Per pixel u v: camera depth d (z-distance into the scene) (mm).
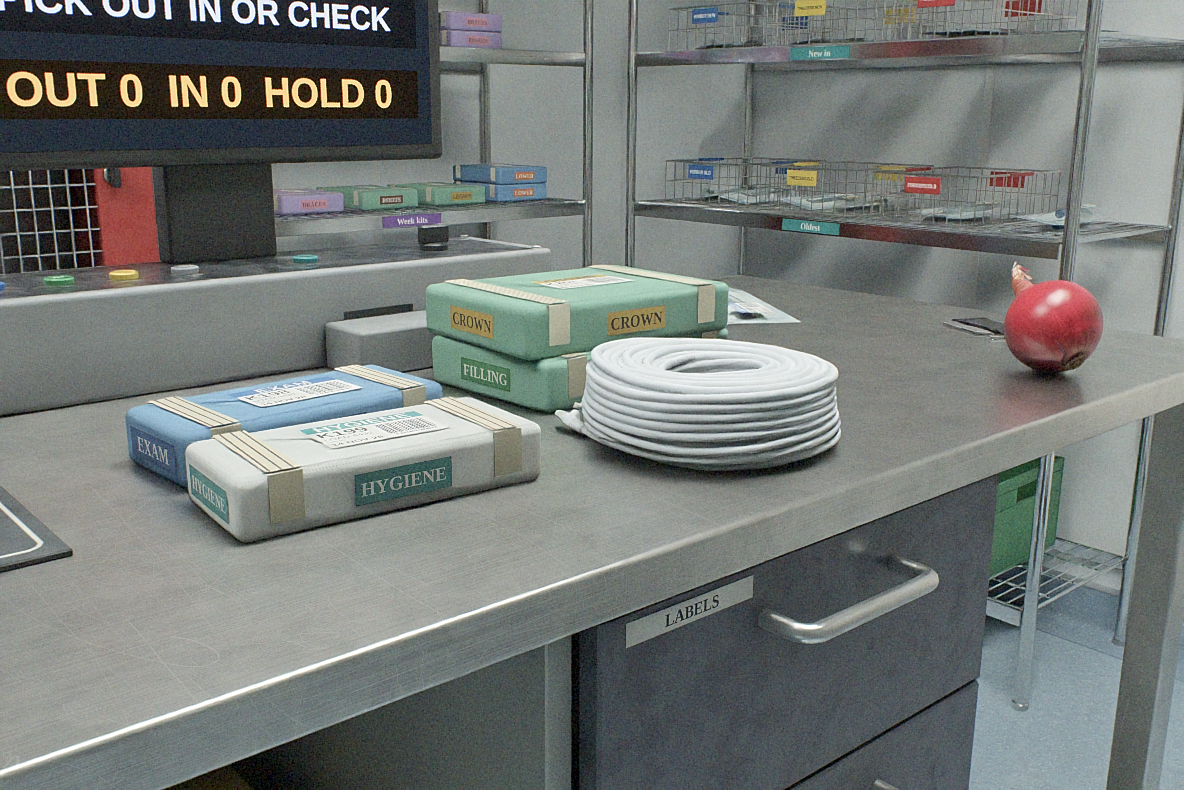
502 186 2741
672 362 787
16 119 883
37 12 878
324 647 478
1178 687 2282
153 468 696
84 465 718
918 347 1087
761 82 2993
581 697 604
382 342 951
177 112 962
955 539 805
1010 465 815
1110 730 2123
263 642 482
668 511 641
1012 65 2468
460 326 891
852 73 2778
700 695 648
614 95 3378
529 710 608
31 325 827
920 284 2726
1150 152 2280
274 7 1000
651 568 583
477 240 1191
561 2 3188
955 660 839
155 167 990
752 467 706
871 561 739
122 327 870
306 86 1033
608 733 602
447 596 528
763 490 677
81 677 452
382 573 554
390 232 2967
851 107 2795
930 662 815
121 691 441
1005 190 2450
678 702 636
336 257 1051
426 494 646
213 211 1012
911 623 787
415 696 701
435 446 645
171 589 534
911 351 1069
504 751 633
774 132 2987
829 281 2928
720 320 947
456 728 669
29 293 841
